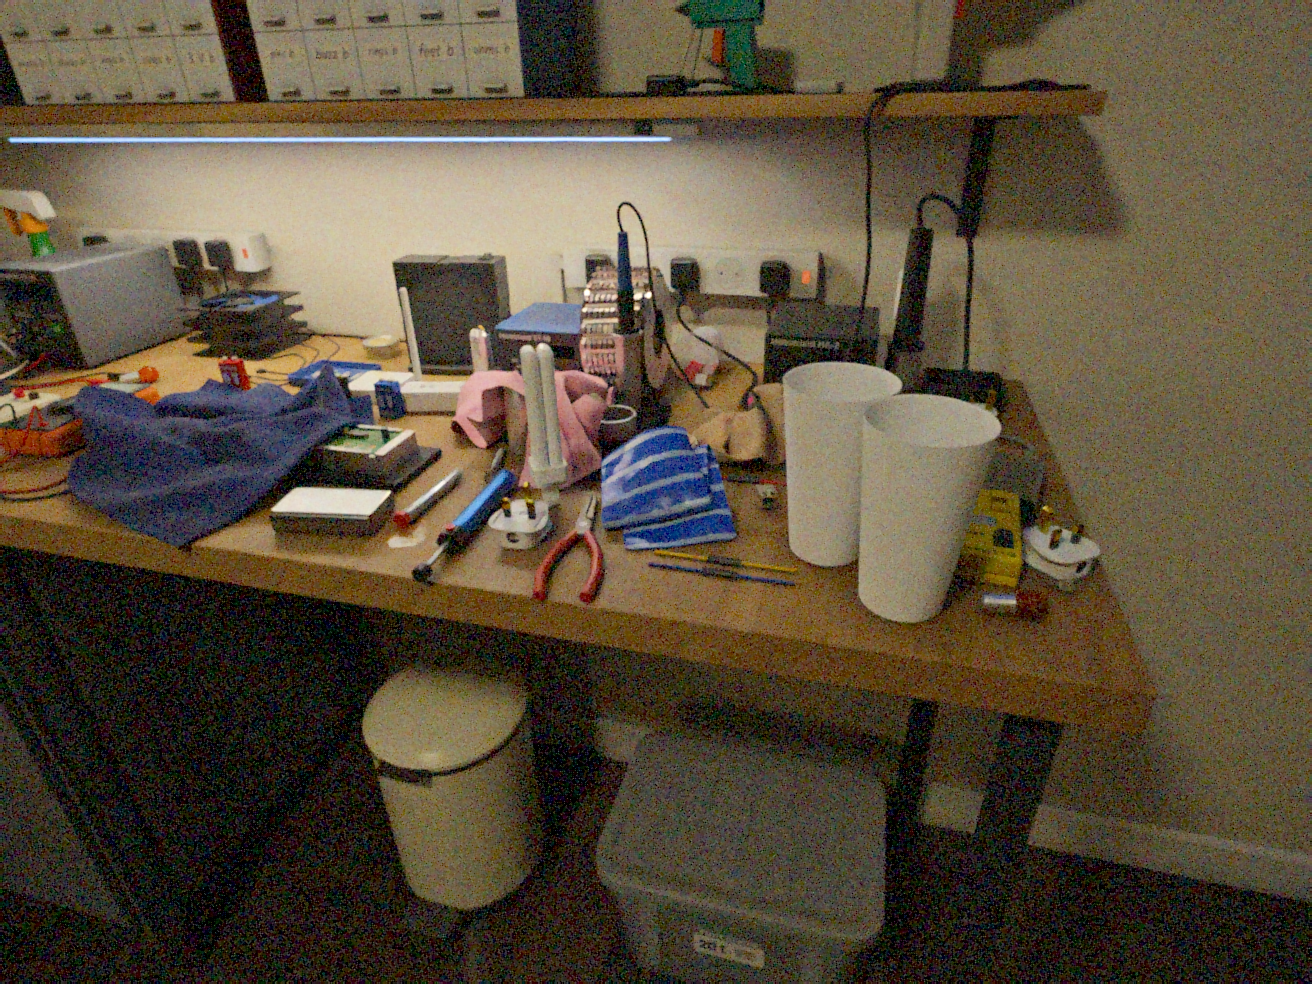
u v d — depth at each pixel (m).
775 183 0.958
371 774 1.502
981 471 0.483
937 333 0.991
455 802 1.110
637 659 1.400
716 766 1.197
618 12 0.915
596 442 0.778
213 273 1.248
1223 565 1.033
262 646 1.306
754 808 1.130
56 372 1.078
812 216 0.964
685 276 0.985
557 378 0.789
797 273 0.967
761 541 0.648
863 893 1.008
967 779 1.326
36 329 1.068
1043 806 1.298
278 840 1.373
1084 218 0.887
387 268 1.159
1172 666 1.123
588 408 0.770
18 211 1.295
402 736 1.094
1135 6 0.787
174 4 0.869
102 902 1.103
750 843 1.078
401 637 1.544
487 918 1.237
